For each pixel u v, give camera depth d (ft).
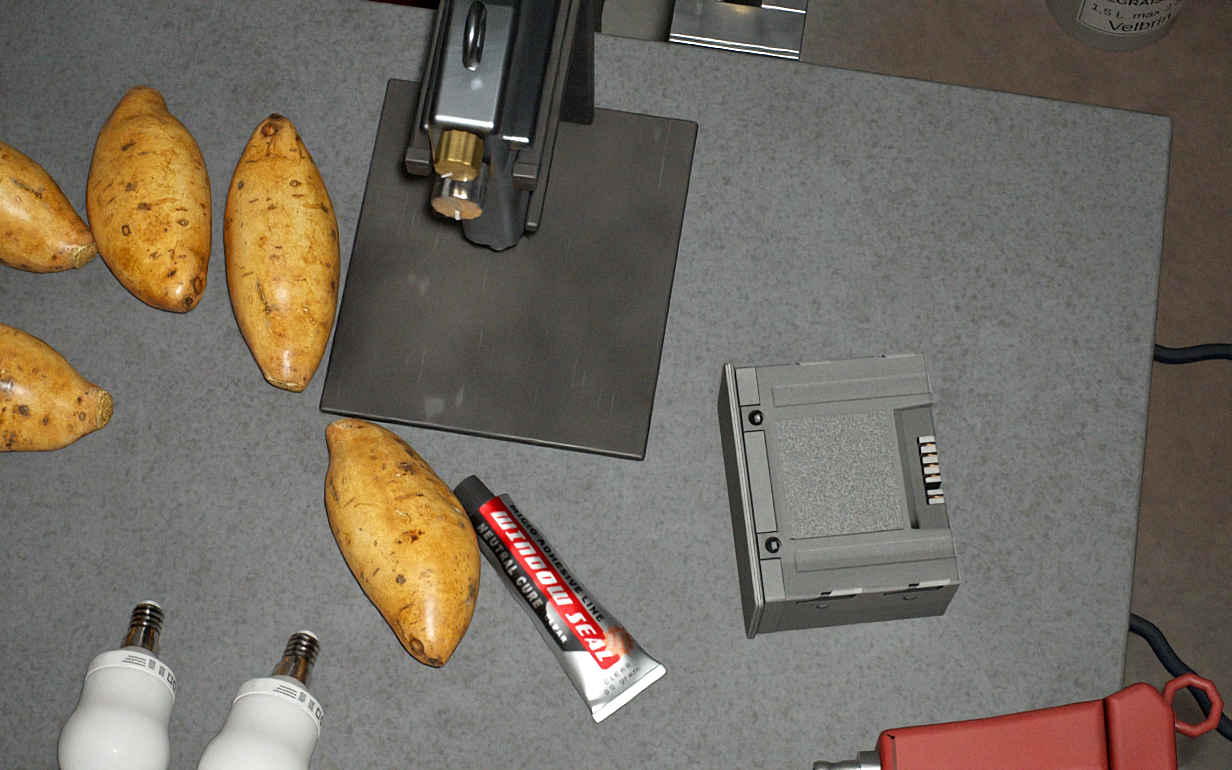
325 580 3.701
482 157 3.071
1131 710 3.553
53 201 3.768
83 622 3.675
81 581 3.697
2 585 3.694
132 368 3.815
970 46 7.369
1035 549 3.725
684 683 3.651
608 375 3.799
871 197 3.923
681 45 4.015
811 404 3.639
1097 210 3.918
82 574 3.701
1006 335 3.844
